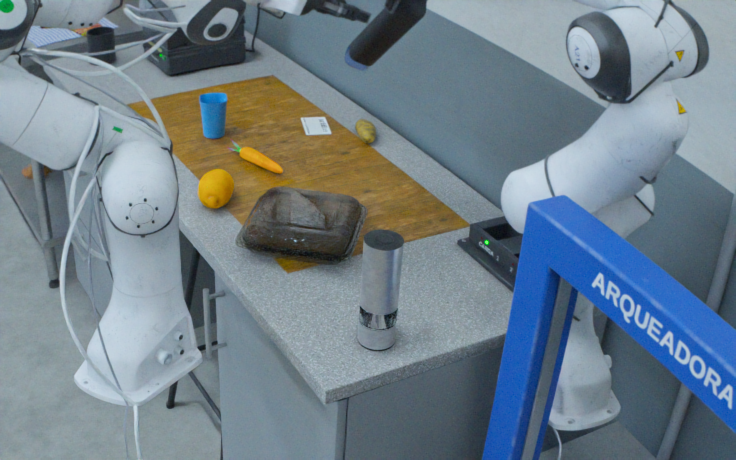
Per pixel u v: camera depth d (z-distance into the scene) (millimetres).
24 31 1219
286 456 1909
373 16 2189
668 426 1718
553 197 1245
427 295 1762
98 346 1543
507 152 1932
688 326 1041
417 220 1954
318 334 1676
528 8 1683
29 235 3624
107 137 1380
